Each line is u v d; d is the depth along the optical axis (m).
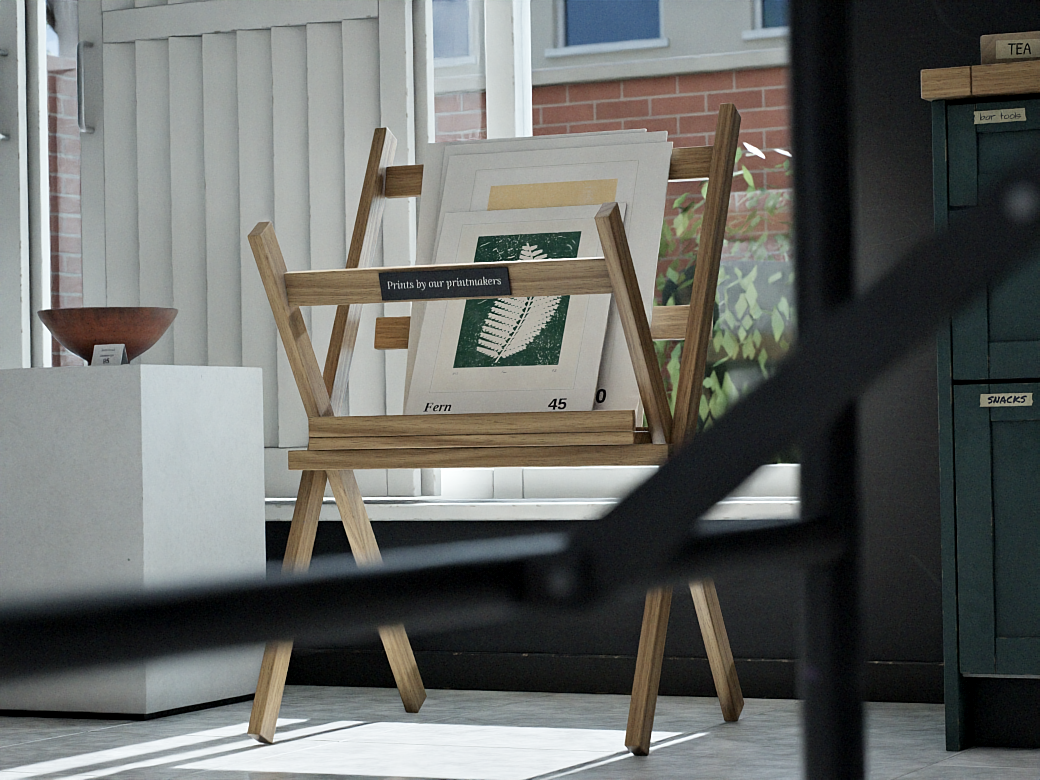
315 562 4.758
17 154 5.077
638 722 3.603
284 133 4.817
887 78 4.288
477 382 3.959
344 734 3.962
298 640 0.728
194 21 4.900
